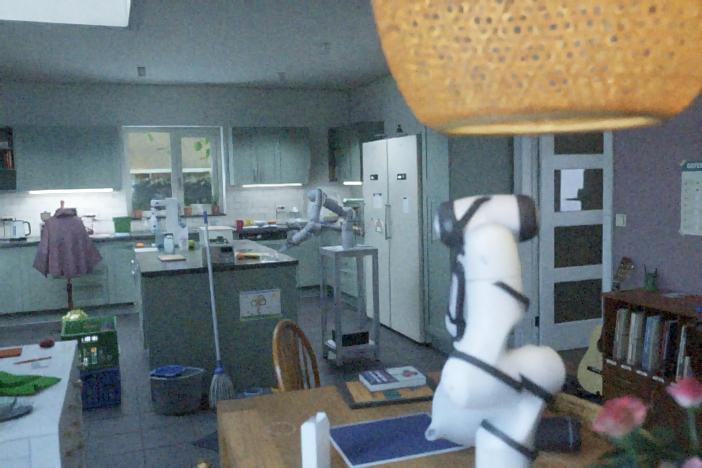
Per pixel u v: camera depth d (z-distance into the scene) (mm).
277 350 2341
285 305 4560
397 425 1852
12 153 6964
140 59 6029
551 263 5126
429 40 811
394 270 5864
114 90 7442
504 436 1188
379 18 920
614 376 3623
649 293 3647
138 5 4148
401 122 7048
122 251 7048
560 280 5169
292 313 4584
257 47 5624
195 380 4086
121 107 7484
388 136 7398
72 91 7279
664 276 3774
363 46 5701
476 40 764
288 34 5151
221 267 4366
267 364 4543
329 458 1588
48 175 6961
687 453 886
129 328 6473
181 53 5798
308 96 8311
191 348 4336
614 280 3984
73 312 5324
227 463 2016
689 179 3571
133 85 7514
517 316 1189
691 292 3603
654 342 3436
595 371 3975
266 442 1764
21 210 7169
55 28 4753
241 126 8018
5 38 5031
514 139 5064
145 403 4253
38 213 7235
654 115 817
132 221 7614
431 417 1906
